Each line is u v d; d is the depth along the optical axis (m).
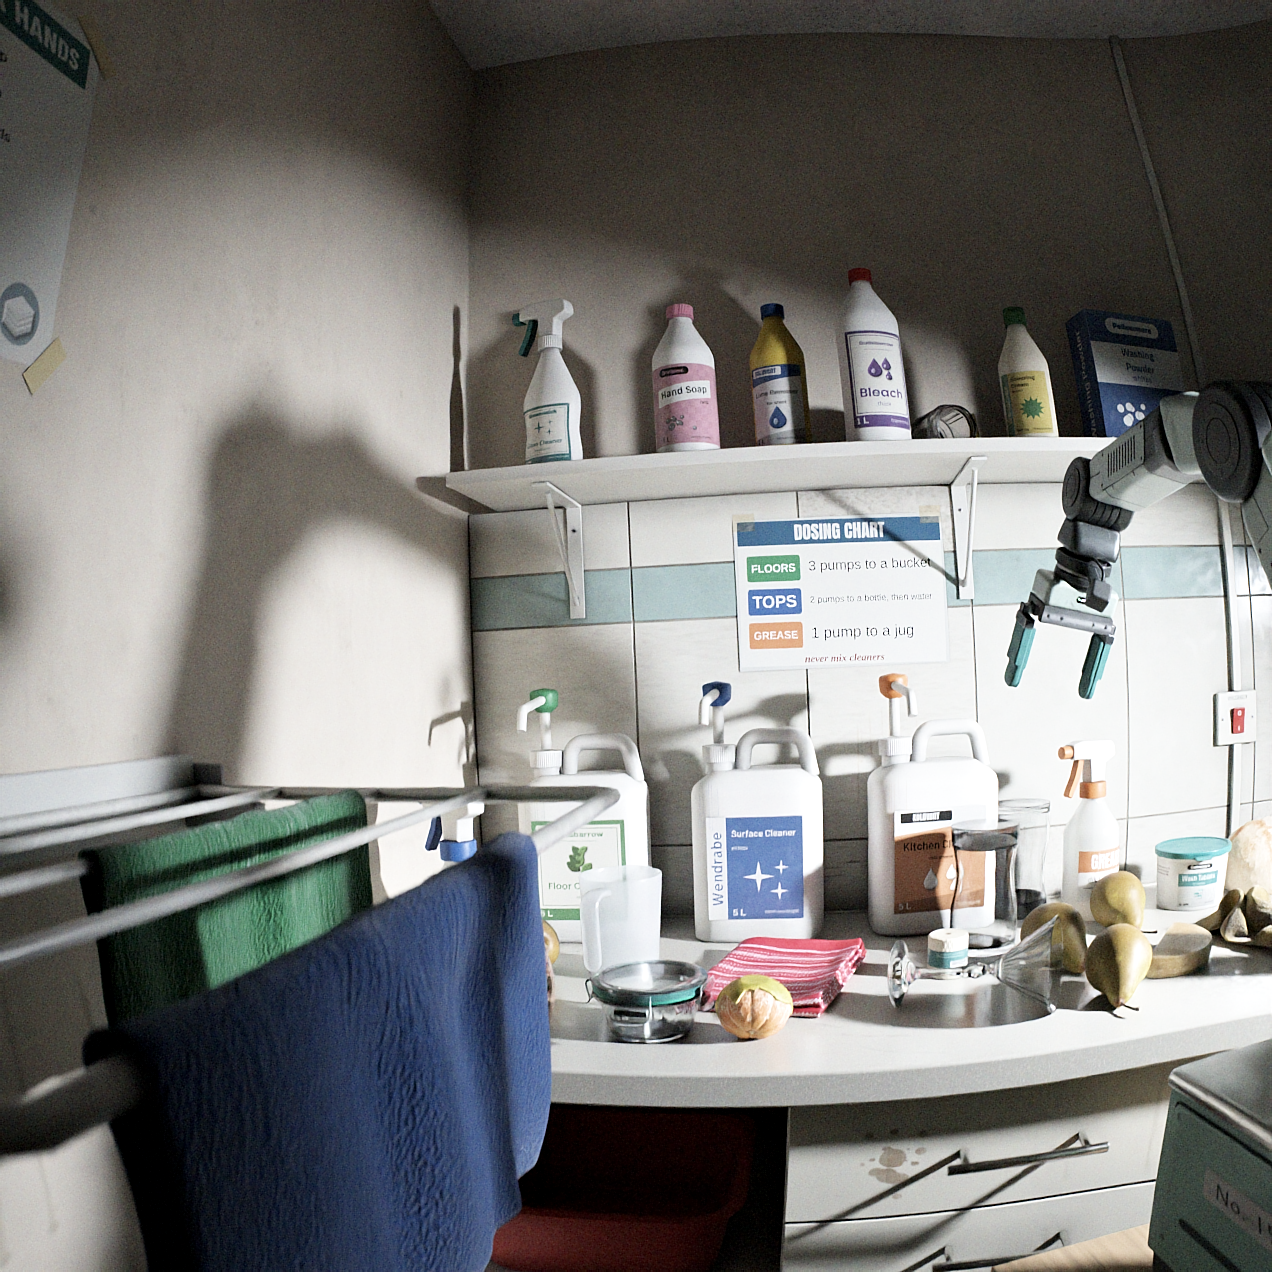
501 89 1.540
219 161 0.790
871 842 1.286
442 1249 0.277
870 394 1.240
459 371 1.503
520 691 1.501
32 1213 0.489
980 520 1.372
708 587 1.449
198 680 0.799
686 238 1.471
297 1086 0.211
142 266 0.693
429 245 1.370
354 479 1.127
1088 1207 0.772
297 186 0.955
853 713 1.405
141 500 0.719
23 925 0.543
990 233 1.375
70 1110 0.140
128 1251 0.569
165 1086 0.165
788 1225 0.835
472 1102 0.340
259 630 0.907
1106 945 0.871
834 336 1.425
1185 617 1.303
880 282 1.411
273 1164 0.194
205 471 0.815
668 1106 0.836
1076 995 0.899
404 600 1.268
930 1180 0.809
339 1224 0.215
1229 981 0.822
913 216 1.400
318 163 0.999
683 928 1.379
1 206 0.509
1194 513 1.300
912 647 1.388
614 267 1.493
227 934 0.489
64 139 0.562
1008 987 0.968
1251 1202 0.459
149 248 0.699
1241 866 1.132
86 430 0.642
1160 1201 0.548
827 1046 0.871
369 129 1.133
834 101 1.424
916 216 1.399
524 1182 1.218
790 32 1.436
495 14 1.366
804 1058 0.847
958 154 1.383
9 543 0.559
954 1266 0.758
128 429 0.697
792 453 1.205
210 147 0.770
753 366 1.343
